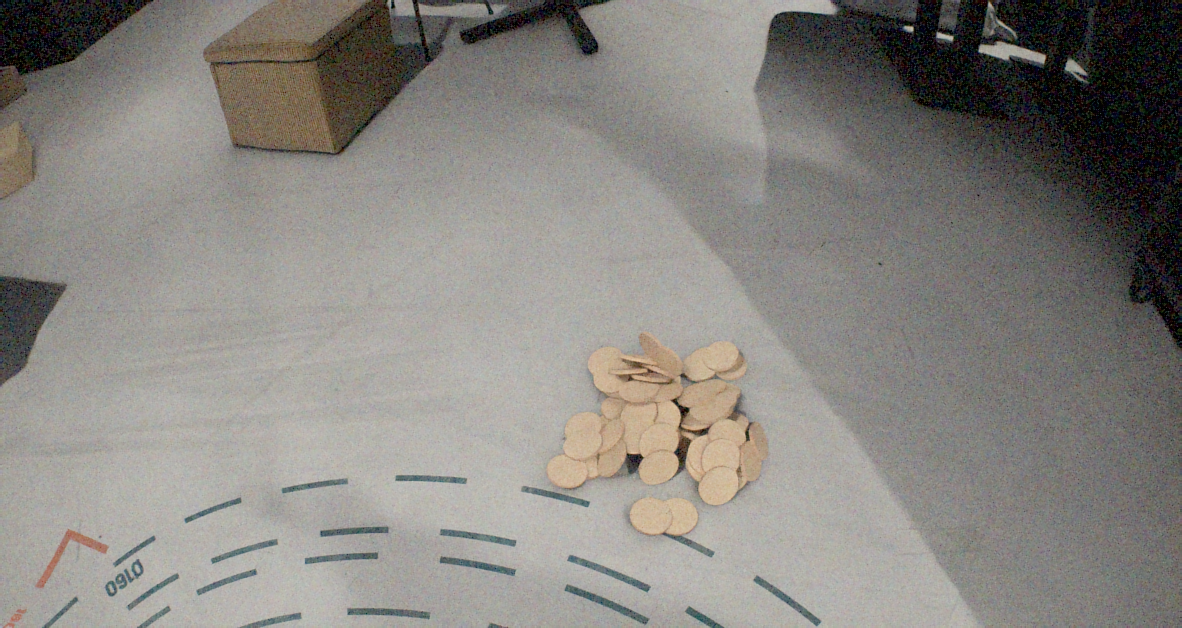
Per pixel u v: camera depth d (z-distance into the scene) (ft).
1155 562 2.824
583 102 6.640
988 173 5.788
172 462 3.625
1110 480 3.270
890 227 5.164
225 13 9.873
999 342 4.227
